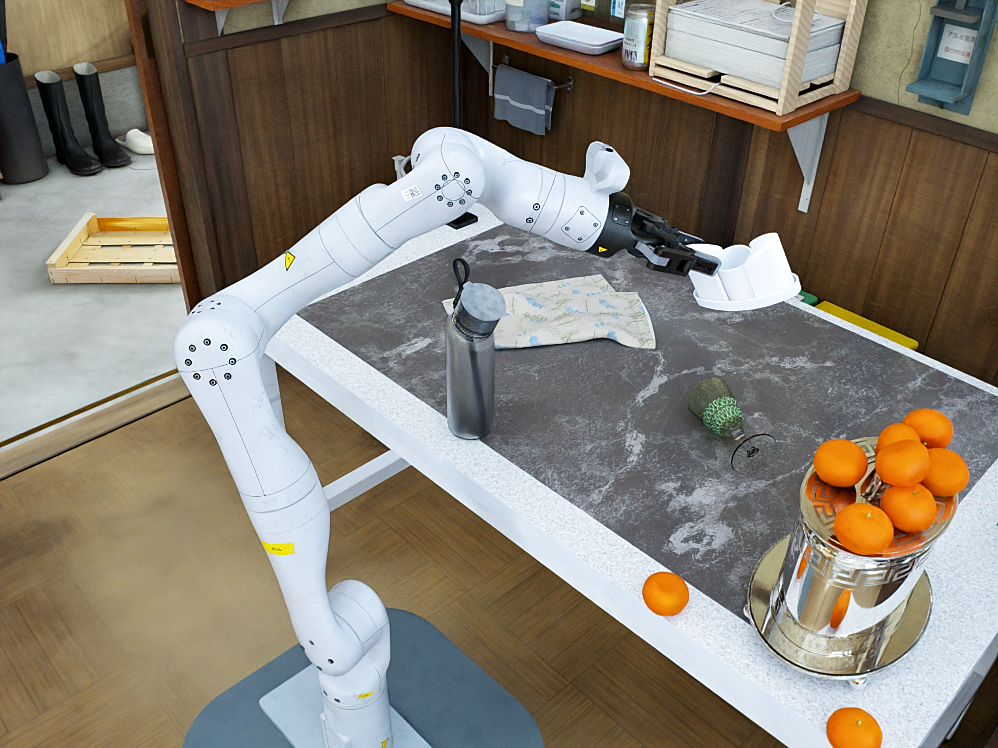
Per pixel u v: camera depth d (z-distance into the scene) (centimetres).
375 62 249.2
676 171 229.8
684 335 148.6
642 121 231.5
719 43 175.9
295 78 234.1
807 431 128.3
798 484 119.1
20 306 294.0
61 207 356.6
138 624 189.0
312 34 231.7
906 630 95.6
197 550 206.9
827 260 207.2
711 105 177.2
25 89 362.9
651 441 126.0
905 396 135.6
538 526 112.4
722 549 109.3
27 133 367.7
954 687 93.3
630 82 189.8
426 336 147.1
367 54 246.2
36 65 379.7
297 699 140.0
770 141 206.1
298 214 254.0
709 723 172.0
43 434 240.0
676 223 236.6
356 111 252.2
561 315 152.0
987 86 166.2
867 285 202.0
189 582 198.9
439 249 172.5
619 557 108.3
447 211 90.0
